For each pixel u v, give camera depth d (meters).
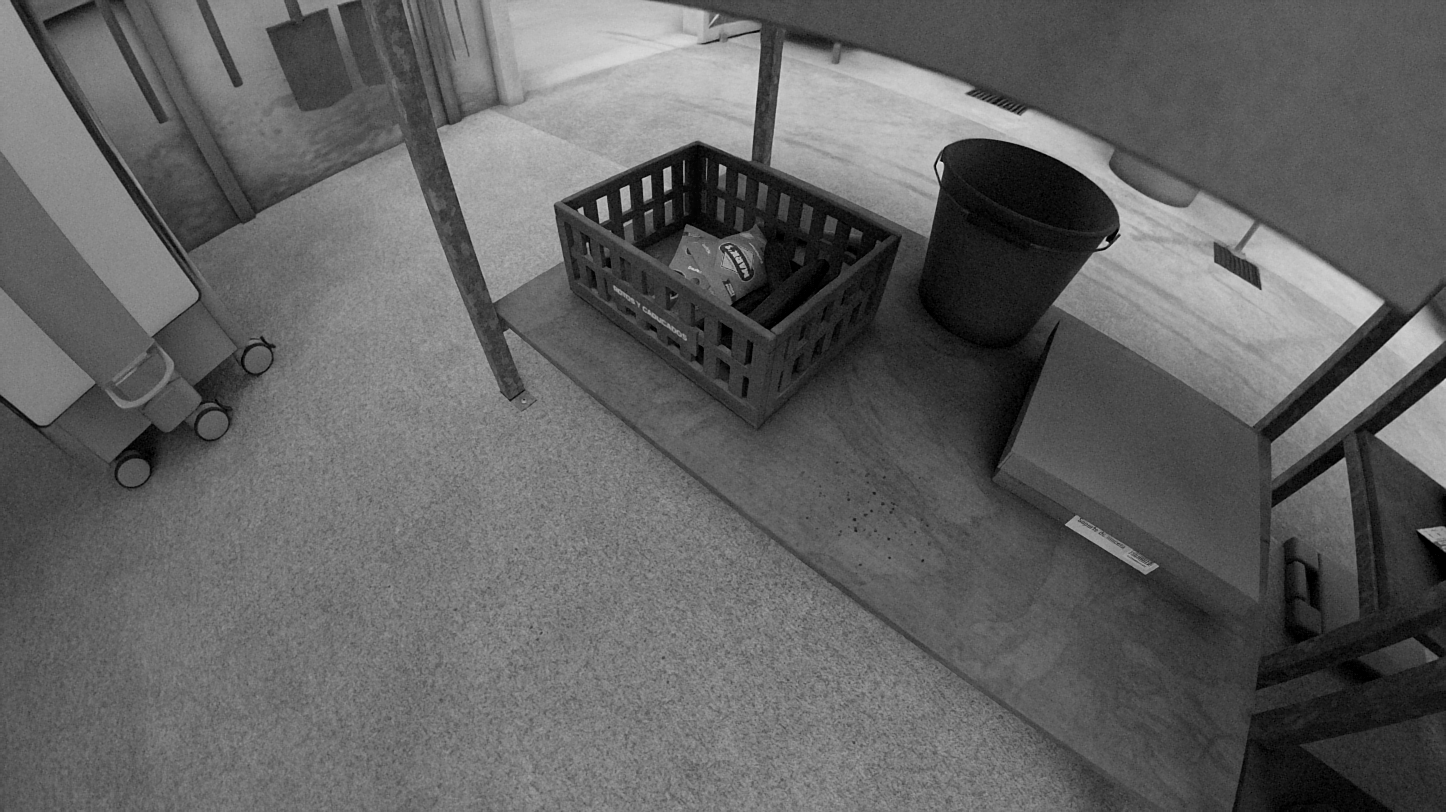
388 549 0.741
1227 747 0.417
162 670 0.563
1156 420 0.626
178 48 0.950
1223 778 0.396
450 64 1.627
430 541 0.757
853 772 0.586
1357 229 0.093
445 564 0.736
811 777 0.582
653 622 0.706
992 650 0.506
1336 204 0.095
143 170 1.030
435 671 0.635
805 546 0.582
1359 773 0.502
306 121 1.351
